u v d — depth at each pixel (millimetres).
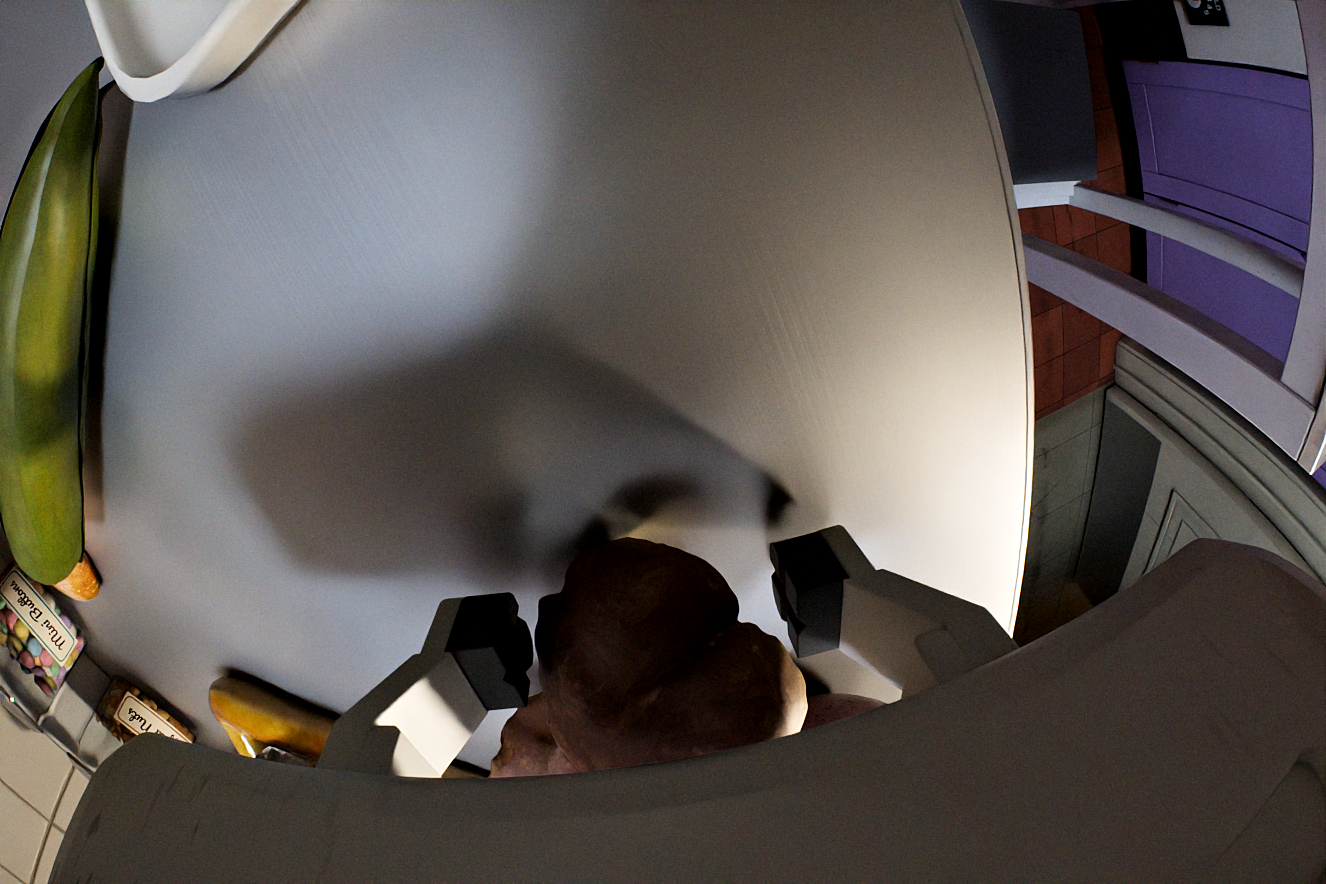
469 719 77
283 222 64
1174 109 505
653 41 54
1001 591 114
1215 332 203
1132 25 486
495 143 61
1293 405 130
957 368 79
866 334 76
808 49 54
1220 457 677
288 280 69
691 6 52
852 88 57
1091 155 520
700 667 78
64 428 61
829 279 71
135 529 103
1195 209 575
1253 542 541
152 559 110
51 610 130
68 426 63
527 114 59
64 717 143
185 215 60
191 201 59
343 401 81
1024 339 76
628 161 63
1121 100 687
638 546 90
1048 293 962
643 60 56
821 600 78
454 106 58
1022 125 514
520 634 92
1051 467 1238
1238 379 180
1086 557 1407
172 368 76
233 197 60
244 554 104
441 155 61
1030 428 86
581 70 56
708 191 65
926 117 58
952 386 81
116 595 128
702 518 95
